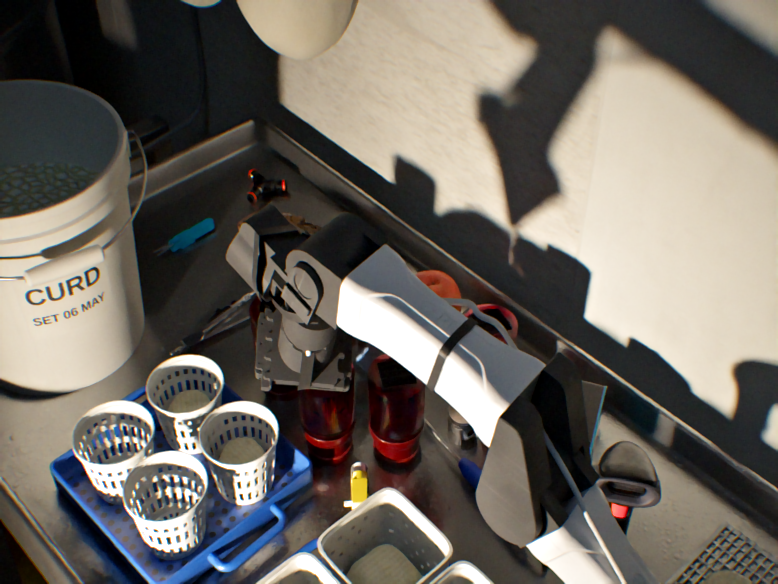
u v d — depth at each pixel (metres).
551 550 0.845
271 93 1.711
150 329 1.381
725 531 1.164
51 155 1.340
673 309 1.225
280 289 0.931
